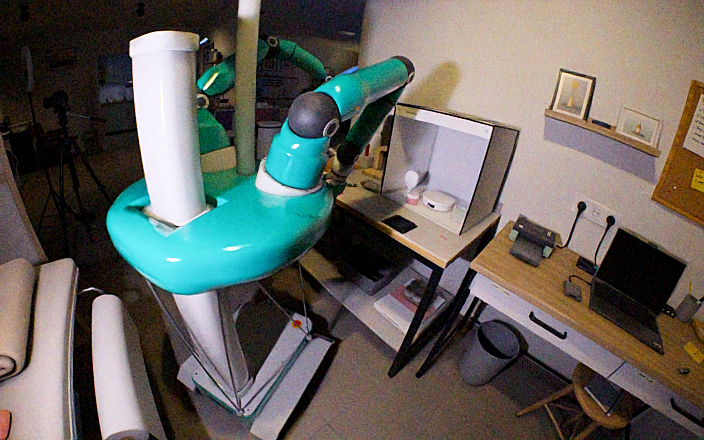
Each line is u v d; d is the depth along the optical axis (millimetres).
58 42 2489
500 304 729
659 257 504
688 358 328
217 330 570
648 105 523
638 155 602
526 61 844
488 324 1111
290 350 962
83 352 851
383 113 699
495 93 996
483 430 841
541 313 624
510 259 781
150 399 533
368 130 712
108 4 2021
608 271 643
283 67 6066
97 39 3005
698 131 390
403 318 1180
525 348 1130
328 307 1479
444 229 903
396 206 1034
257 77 5752
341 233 1588
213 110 639
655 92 487
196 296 497
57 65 2664
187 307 529
